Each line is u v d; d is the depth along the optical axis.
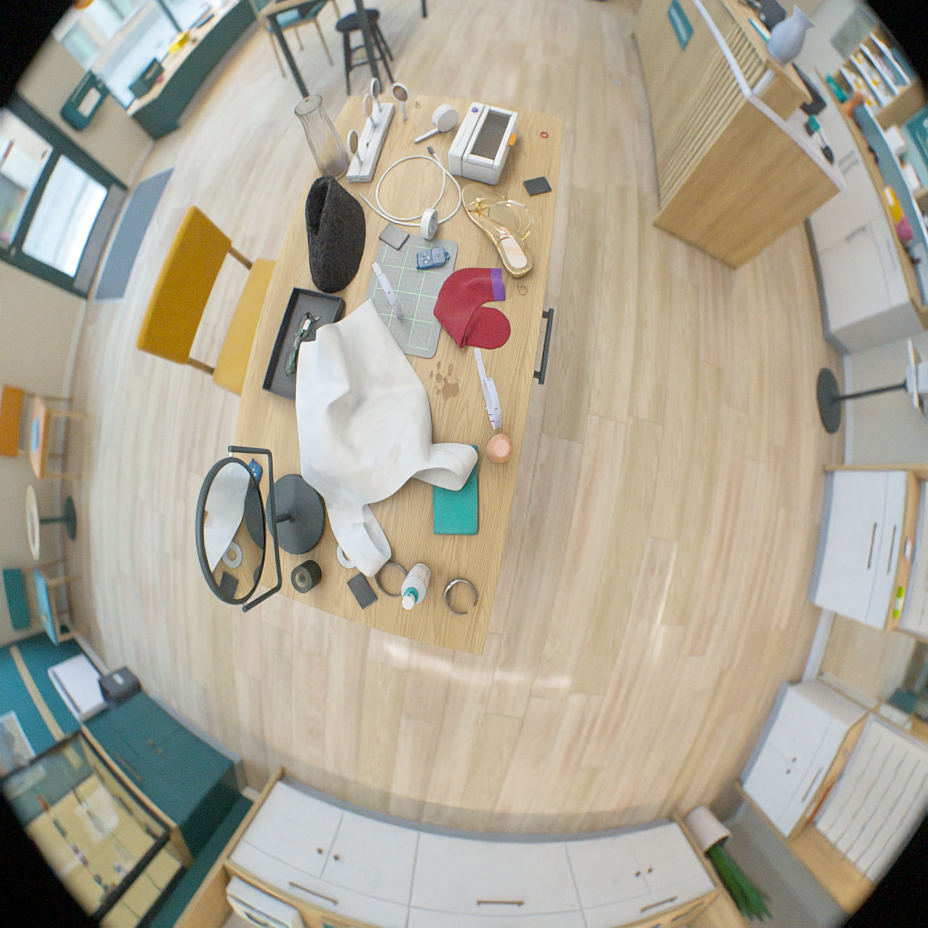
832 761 0.607
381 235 0.634
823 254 1.276
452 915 0.737
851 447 1.325
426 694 1.344
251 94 1.461
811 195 0.682
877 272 0.785
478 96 1.447
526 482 1.376
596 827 1.309
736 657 1.348
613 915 0.673
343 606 0.618
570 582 1.363
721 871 0.735
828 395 1.367
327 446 0.544
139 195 1.434
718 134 0.754
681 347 1.399
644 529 1.371
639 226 1.420
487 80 1.452
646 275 1.410
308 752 1.324
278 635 1.348
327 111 1.444
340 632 1.351
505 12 1.492
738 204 1.004
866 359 1.168
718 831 1.001
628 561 1.367
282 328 0.617
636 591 1.362
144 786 0.652
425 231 0.600
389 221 0.644
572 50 1.474
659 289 1.408
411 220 0.644
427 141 0.653
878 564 0.798
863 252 0.874
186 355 0.763
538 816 1.316
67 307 1.184
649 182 1.432
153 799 0.629
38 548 0.875
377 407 0.600
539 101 1.447
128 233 1.421
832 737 0.706
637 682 1.347
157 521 1.360
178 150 1.449
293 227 0.644
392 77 1.404
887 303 0.747
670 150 1.168
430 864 1.015
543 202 0.647
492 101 1.445
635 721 1.338
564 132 1.438
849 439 1.350
